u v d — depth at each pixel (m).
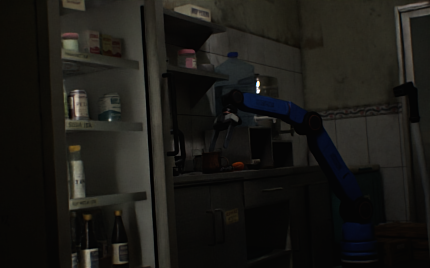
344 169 3.336
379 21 4.698
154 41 2.357
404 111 4.591
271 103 3.118
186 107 3.590
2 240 1.989
